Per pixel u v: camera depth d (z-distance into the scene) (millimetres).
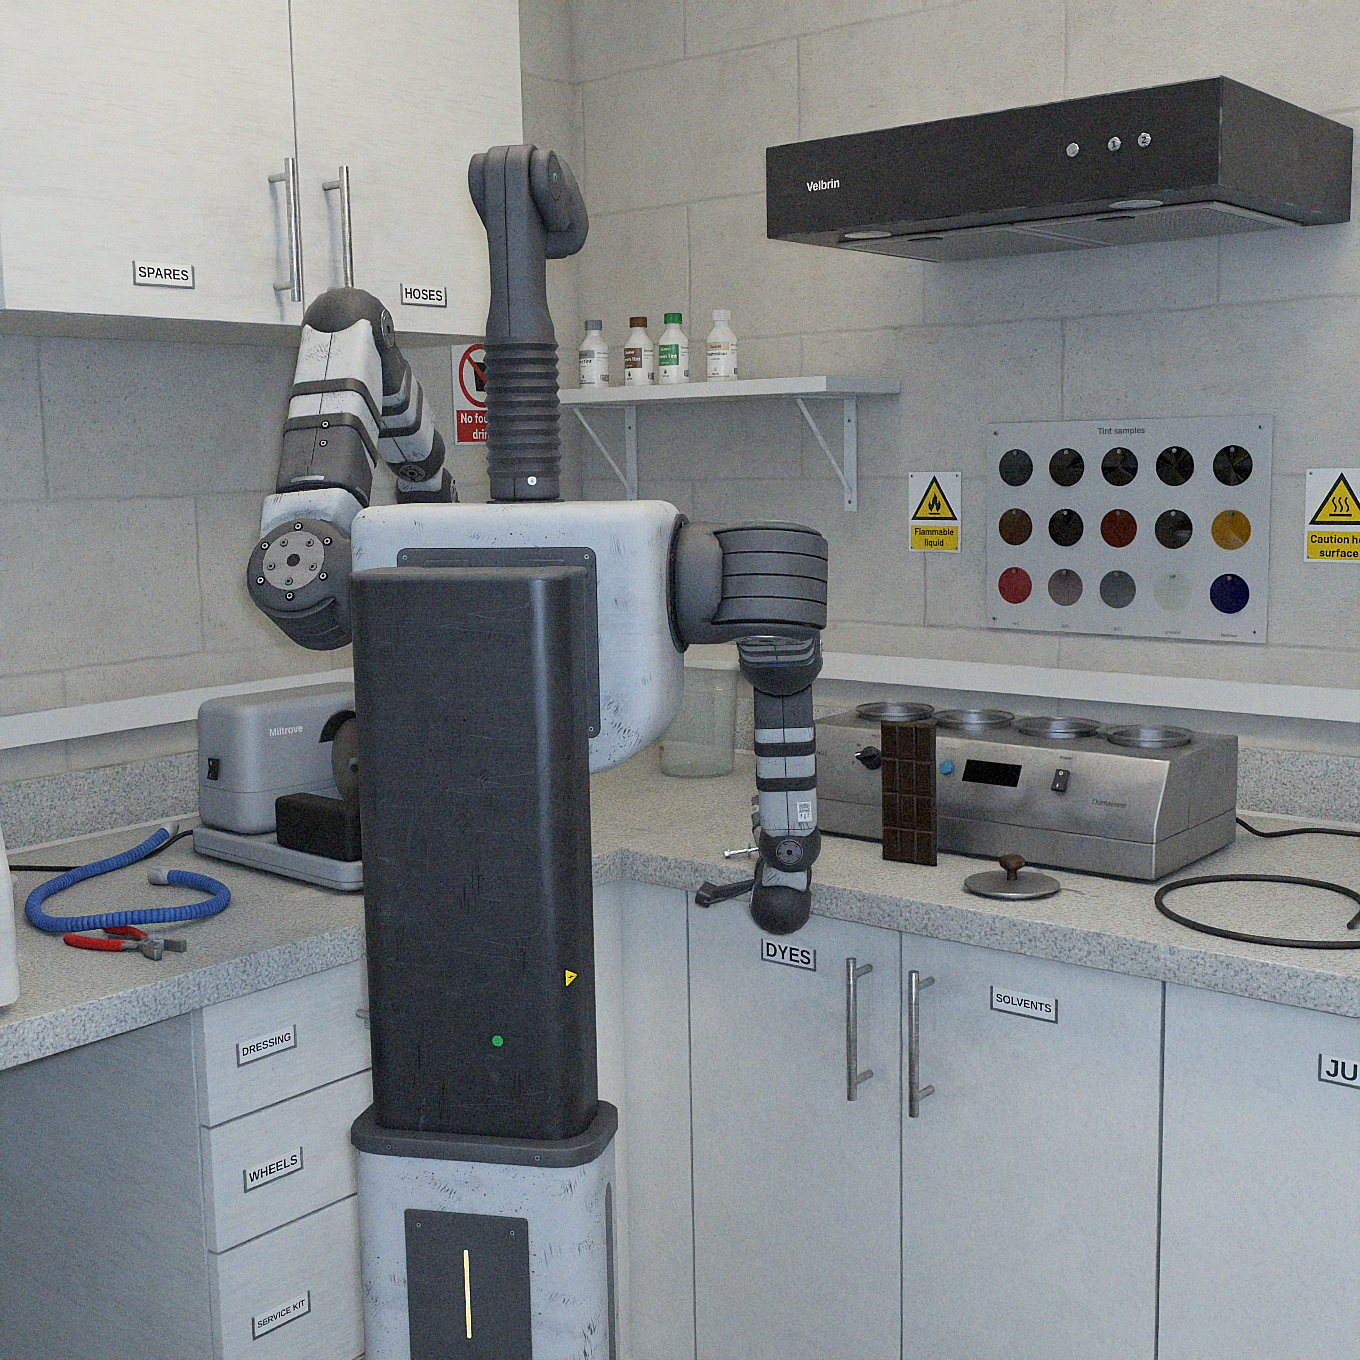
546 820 1323
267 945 1746
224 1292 1756
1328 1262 1657
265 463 2469
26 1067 1949
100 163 1882
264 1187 1787
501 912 1340
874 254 2563
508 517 1416
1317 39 2122
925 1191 1951
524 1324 1367
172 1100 1762
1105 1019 1780
